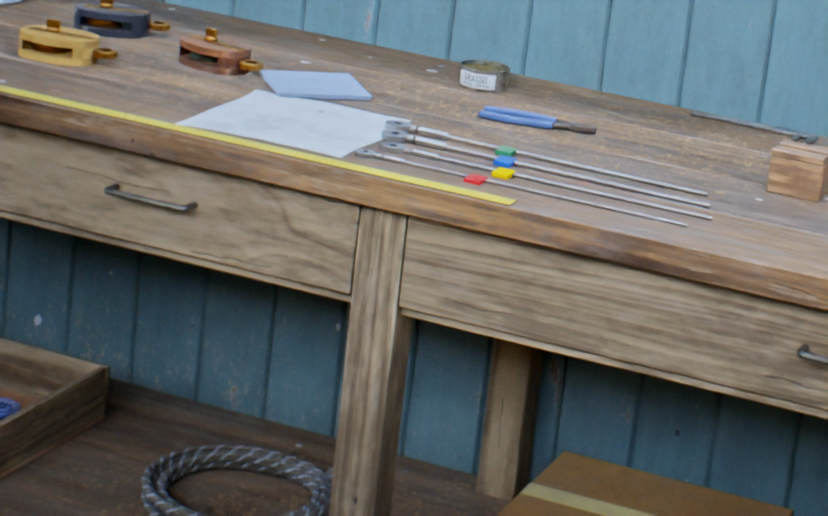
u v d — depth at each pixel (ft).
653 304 9.703
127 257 13.295
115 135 10.335
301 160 10.032
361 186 9.943
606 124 11.384
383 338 10.165
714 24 11.857
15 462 11.882
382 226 10.085
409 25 12.456
